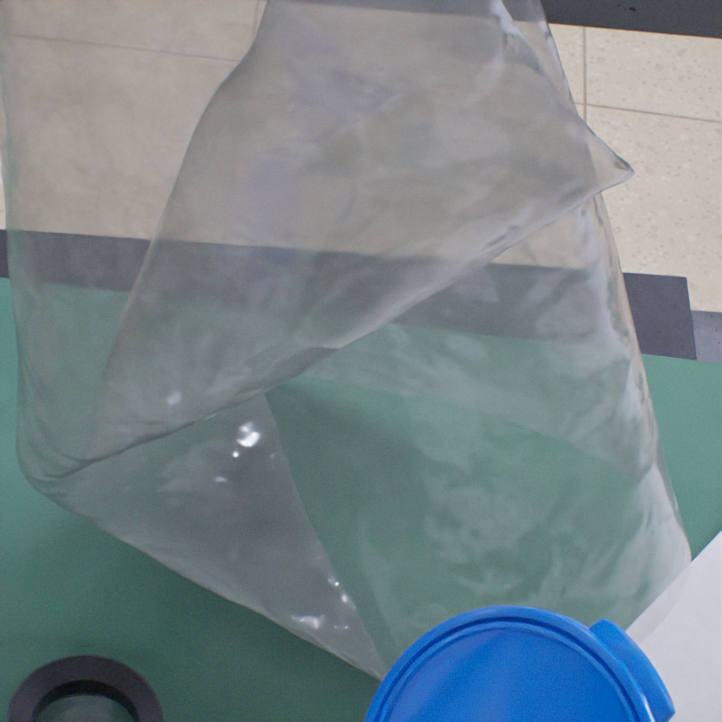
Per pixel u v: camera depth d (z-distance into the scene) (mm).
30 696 519
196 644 582
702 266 1749
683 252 1756
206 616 588
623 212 1777
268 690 576
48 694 523
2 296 650
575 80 1870
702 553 617
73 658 524
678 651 597
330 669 582
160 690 572
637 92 1870
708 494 634
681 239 1765
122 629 583
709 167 1822
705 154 1831
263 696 575
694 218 1782
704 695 589
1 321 644
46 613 583
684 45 1916
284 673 580
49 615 583
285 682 578
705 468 639
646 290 1389
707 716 585
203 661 579
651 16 782
